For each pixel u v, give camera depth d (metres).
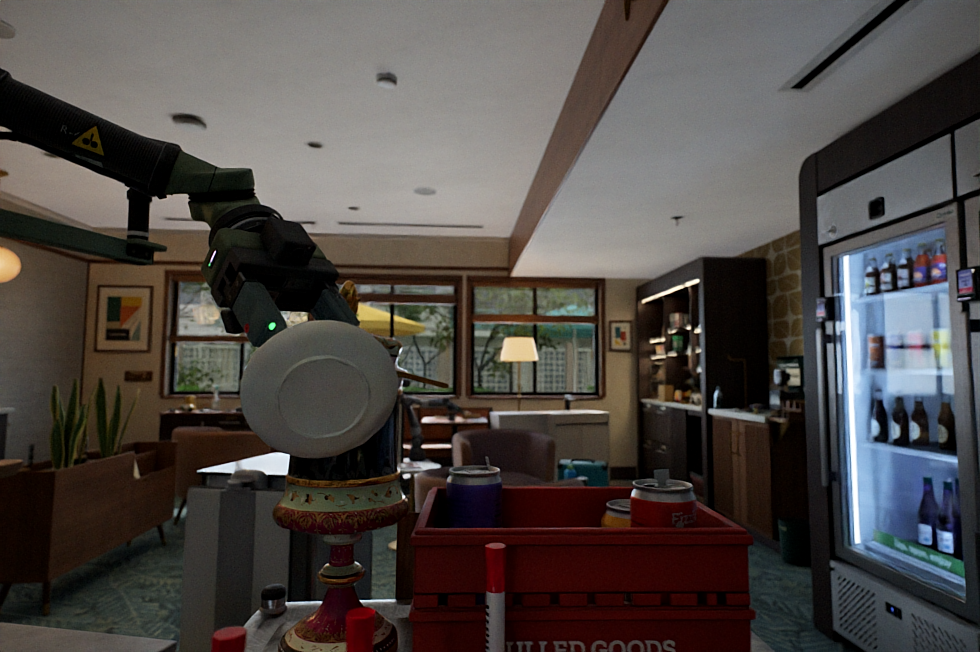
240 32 2.802
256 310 0.463
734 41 2.036
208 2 2.580
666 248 5.358
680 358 6.266
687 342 6.284
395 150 4.253
